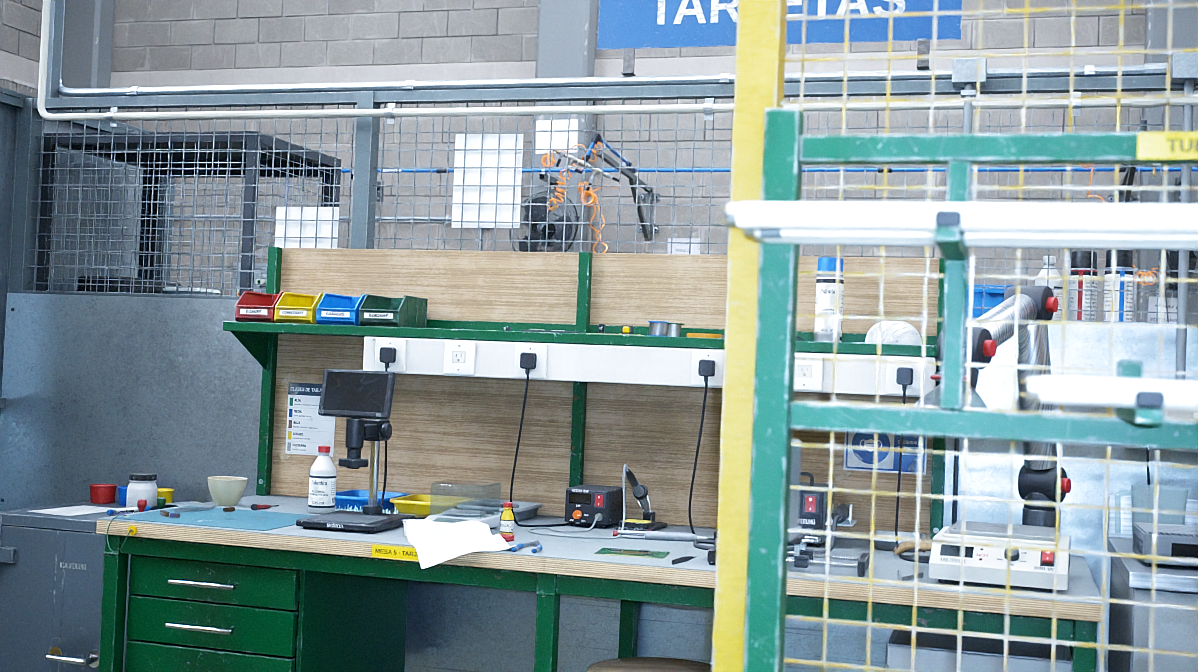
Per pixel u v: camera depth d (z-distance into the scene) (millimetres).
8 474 4145
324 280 3832
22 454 4133
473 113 3711
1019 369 3147
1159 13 8605
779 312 1527
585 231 9799
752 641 1521
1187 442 1405
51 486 4099
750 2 1602
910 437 3352
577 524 3425
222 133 4059
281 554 3060
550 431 3622
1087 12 8932
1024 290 3104
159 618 3168
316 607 3142
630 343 3318
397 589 3558
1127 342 3246
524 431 3643
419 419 3731
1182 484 3199
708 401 3502
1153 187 1487
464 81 3785
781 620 1521
